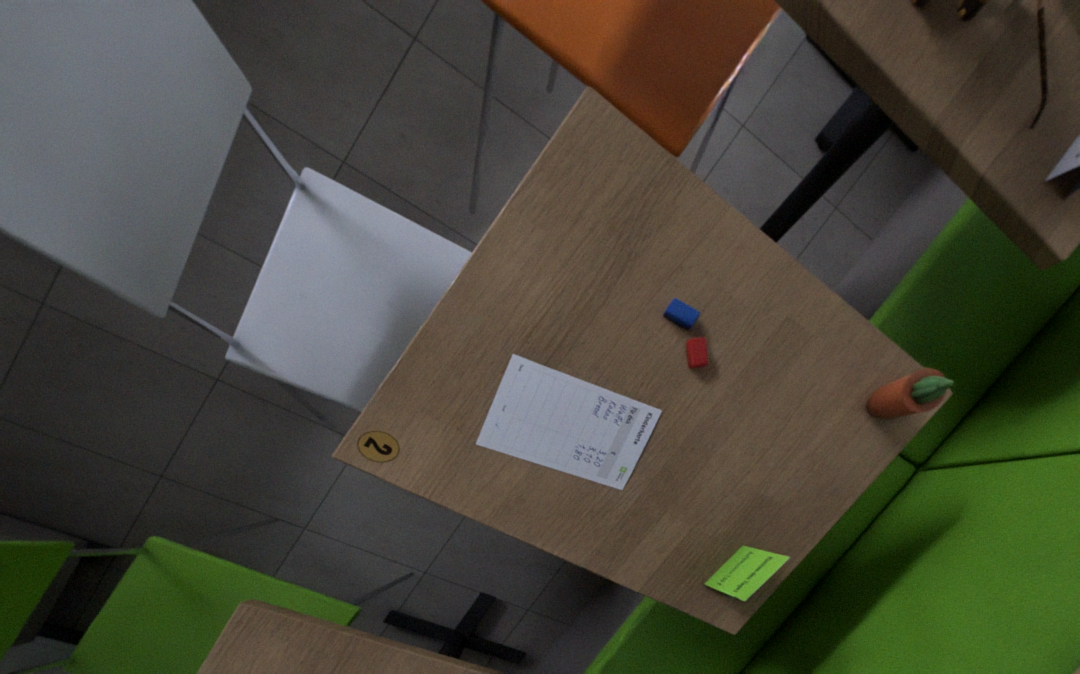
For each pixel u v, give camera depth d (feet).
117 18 1.138
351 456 1.405
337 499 3.595
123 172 1.311
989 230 2.470
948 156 1.501
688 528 1.718
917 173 3.668
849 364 1.633
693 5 1.916
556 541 1.630
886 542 2.768
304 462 3.462
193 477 3.348
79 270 1.344
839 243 3.724
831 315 1.562
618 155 1.290
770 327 1.534
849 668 2.433
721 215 1.393
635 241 1.369
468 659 4.283
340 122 2.874
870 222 3.719
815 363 1.607
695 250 1.410
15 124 1.084
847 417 1.700
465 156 3.055
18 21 1.008
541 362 1.426
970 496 2.456
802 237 3.651
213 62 1.358
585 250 1.350
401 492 3.674
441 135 2.994
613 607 3.596
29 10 1.013
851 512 2.888
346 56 2.782
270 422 3.332
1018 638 1.835
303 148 2.879
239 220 2.931
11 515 3.199
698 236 1.399
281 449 3.403
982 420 2.719
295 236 1.902
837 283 3.827
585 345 1.436
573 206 1.308
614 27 1.887
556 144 1.253
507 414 1.451
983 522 2.292
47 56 1.071
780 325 1.538
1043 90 1.404
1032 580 1.926
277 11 2.661
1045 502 2.086
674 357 1.503
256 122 1.558
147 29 1.196
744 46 1.997
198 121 1.405
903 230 3.300
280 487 3.485
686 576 1.785
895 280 2.865
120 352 3.028
